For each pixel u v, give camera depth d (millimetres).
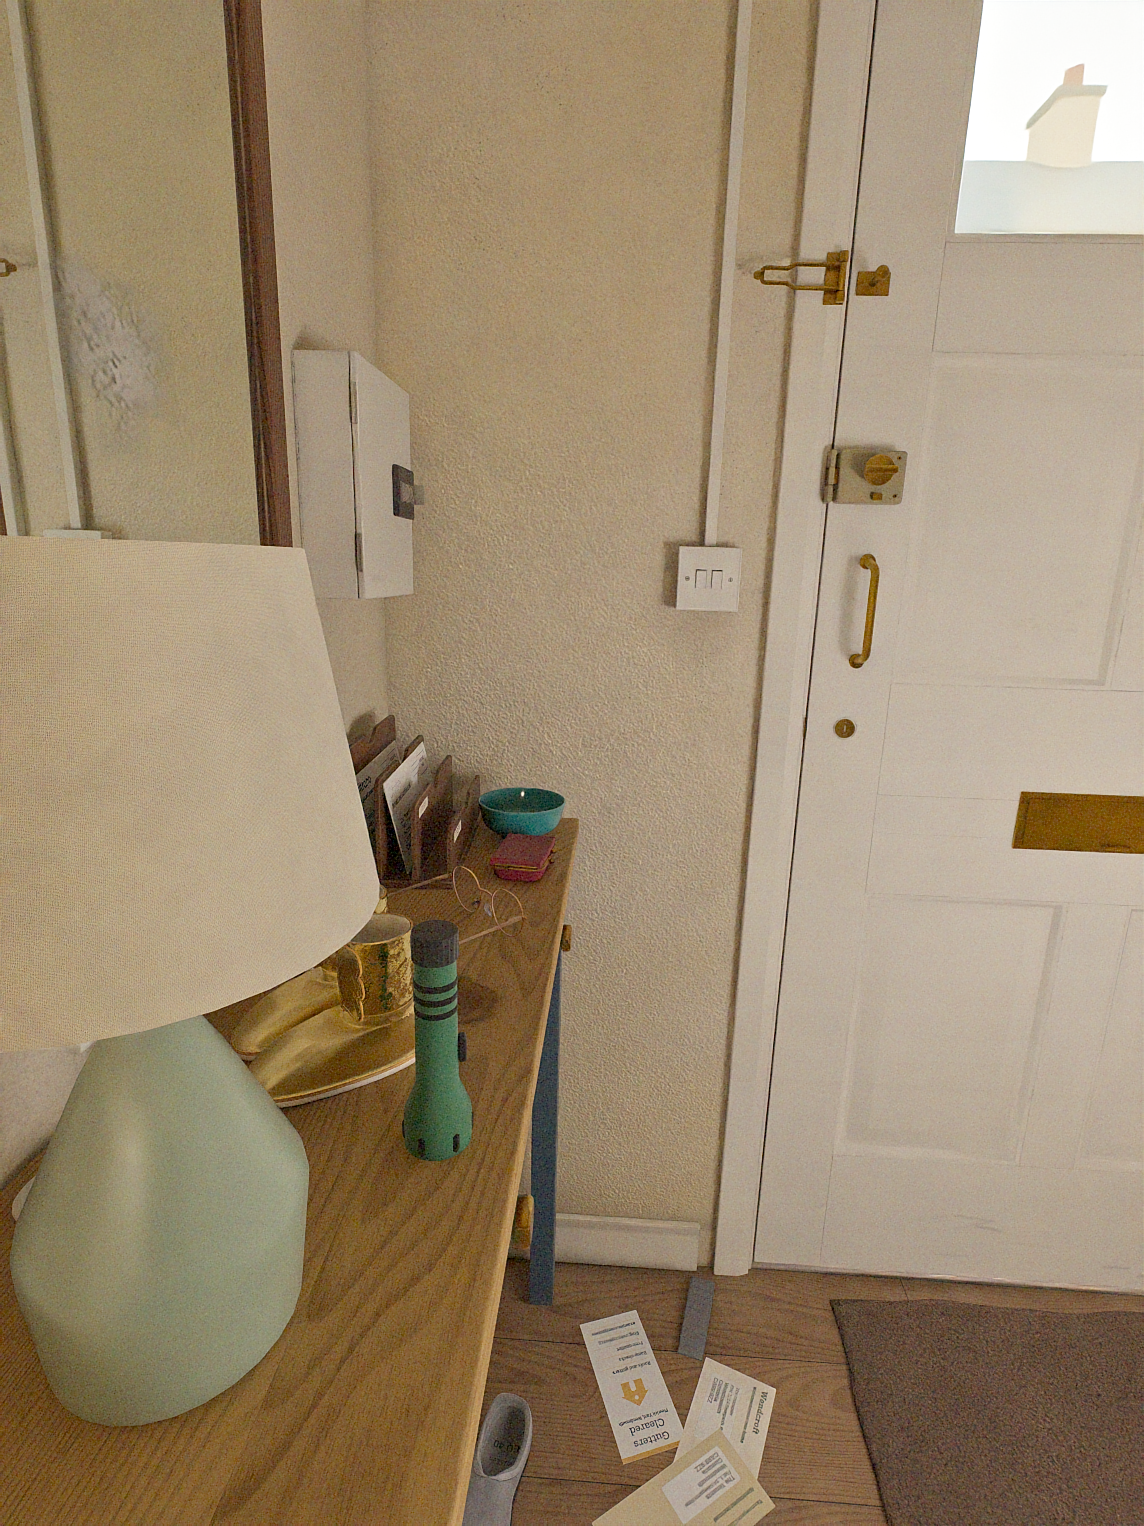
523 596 1119
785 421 1031
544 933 777
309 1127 502
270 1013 576
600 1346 1229
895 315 1008
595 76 964
